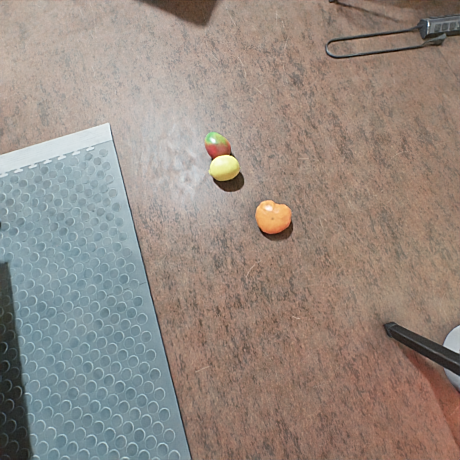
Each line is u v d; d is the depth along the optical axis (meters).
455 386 0.390
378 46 0.546
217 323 0.426
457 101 0.512
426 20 0.531
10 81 0.543
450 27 0.530
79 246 0.453
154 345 0.415
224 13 0.574
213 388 0.404
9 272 0.444
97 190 0.477
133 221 0.466
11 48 0.563
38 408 0.396
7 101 0.532
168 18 0.574
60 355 0.414
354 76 0.530
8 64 0.553
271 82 0.531
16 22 0.579
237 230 0.461
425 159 0.485
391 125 0.503
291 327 0.422
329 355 0.412
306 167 0.486
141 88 0.533
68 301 0.432
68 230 0.461
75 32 0.570
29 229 0.461
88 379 0.405
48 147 0.501
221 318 0.427
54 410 0.396
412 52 0.541
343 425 0.389
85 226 0.462
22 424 0.392
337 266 0.443
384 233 0.455
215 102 0.522
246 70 0.539
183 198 0.477
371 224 0.459
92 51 0.557
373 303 0.428
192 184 0.483
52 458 0.381
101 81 0.539
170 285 0.441
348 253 0.448
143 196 0.479
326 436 0.386
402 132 0.499
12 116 0.524
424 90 0.520
